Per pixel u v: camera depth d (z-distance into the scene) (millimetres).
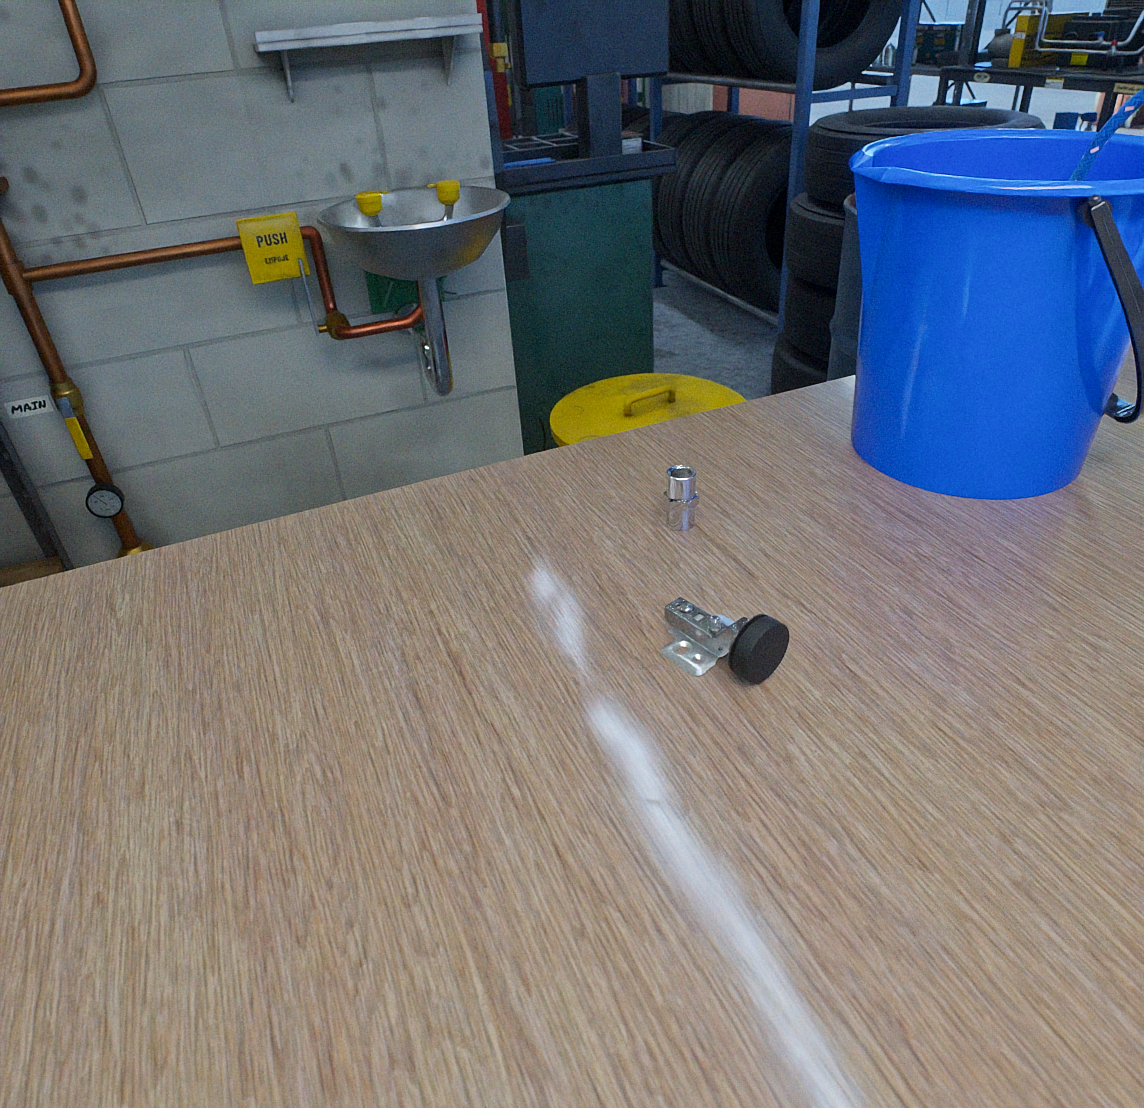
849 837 442
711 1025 364
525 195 2165
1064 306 606
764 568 651
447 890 429
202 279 1374
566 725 523
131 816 480
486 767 498
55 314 1318
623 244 2336
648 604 622
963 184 574
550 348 2419
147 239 1313
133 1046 369
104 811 485
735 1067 349
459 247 1173
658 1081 346
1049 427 671
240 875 443
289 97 1286
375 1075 354
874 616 594
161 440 1485
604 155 2165
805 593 622
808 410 887
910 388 697
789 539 683
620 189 2249
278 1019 377
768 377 3191
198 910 426
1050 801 452
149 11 1165
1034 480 704
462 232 1155
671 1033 362
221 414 1502
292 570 688
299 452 1596
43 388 1367
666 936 401
